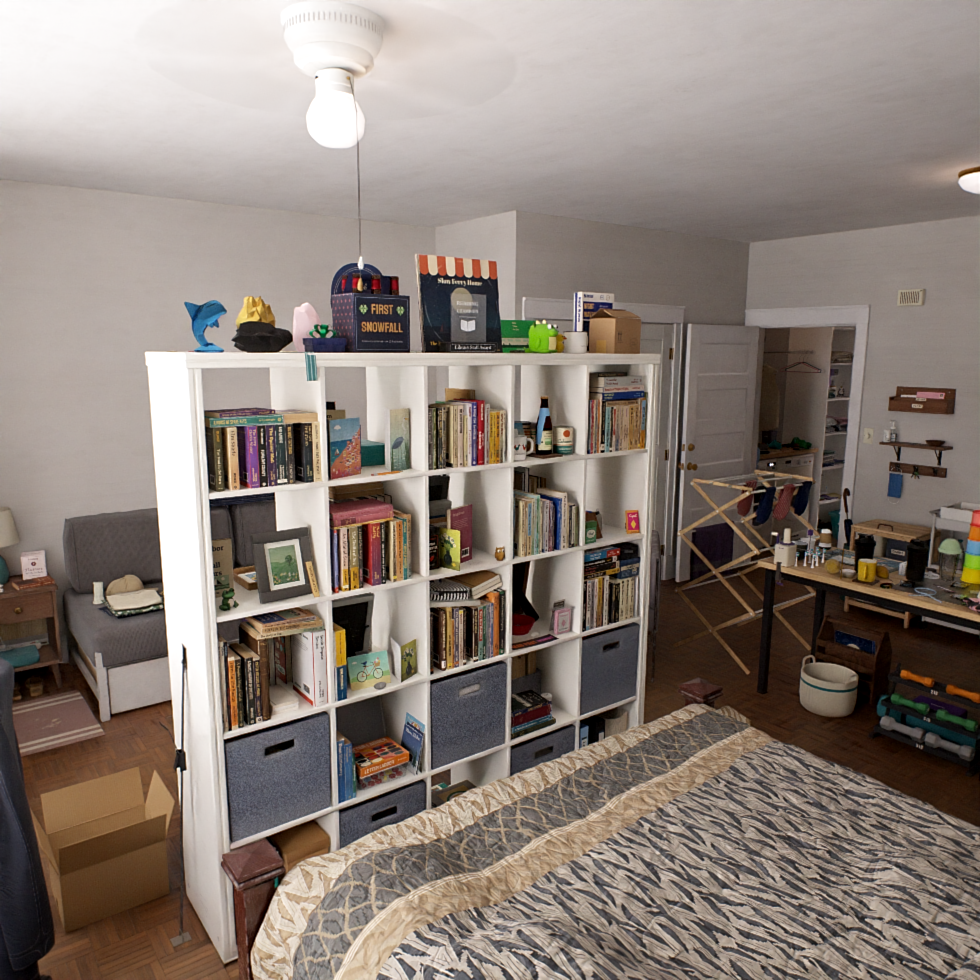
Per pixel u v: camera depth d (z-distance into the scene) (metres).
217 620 2.205
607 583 3.152
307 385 2.356
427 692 2.683
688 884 1.806
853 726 3.925
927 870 1.797
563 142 3.371
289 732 2.394
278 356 2.191
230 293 4.948
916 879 1.773
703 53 2.349
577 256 5.377
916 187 4.241
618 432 3.063
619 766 2.319
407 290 5.694
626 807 2.105
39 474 4.462
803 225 5.555
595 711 3.209
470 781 3.176
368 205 4.884
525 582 3.261
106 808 2.797
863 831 2.013
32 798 3.256
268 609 2.291
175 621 2.409
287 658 2.602
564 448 2.941
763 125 3.096
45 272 4.334
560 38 2.243
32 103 2.863
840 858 1.910
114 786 2.826
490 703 2.866
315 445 2.314
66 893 2.490
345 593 2.436
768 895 1.760
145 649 3.989
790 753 2.389
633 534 3.225
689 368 6.011
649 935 1.648
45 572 4.361
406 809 2.705
